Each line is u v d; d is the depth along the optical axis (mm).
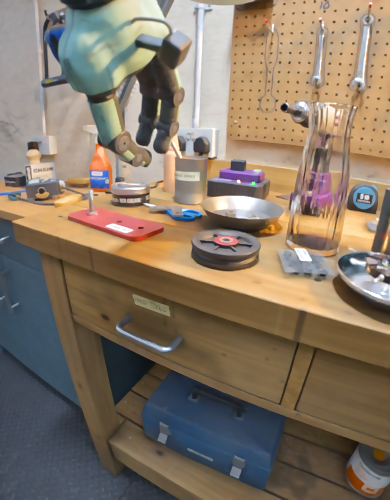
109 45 191
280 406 367
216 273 325
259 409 698
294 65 639
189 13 723
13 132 1309
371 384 291
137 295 419
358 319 250
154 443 740
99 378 655
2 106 1289
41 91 1086
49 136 1129
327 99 635
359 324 243
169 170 690
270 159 784
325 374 315
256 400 383
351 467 631
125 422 796
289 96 675
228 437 621
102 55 193
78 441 926
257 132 748
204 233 385
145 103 320
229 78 750
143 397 898
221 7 679
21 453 852
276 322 284
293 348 324
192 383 775
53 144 1159
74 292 504
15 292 901
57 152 1190
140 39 196
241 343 358
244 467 611
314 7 565
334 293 293
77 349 575
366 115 606
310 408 343
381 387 286
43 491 753
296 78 649
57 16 589
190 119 851
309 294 290
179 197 605
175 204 603
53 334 857
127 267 359
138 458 693
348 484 630
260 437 621
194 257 351
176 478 650
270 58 658
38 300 824
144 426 739
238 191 641
